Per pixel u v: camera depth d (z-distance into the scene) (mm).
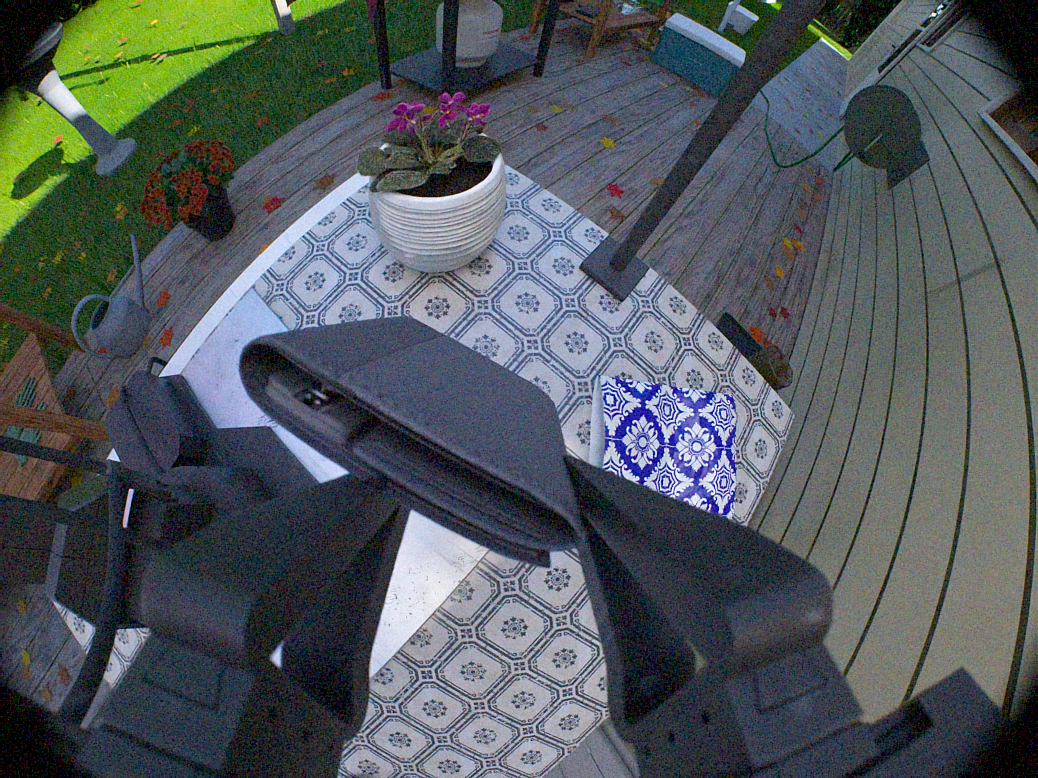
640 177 1369
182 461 232
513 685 282
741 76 137
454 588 290
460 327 352
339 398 90
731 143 1615
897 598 343
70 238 896
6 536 64
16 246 816
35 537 76
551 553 318
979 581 232
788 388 1163
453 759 250
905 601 326
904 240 802
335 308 338
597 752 578
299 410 78
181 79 1184
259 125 1180
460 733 260
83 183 966
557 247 389
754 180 1552
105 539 108
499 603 301
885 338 739
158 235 992
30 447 73
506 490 92
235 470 241
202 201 761
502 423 97
